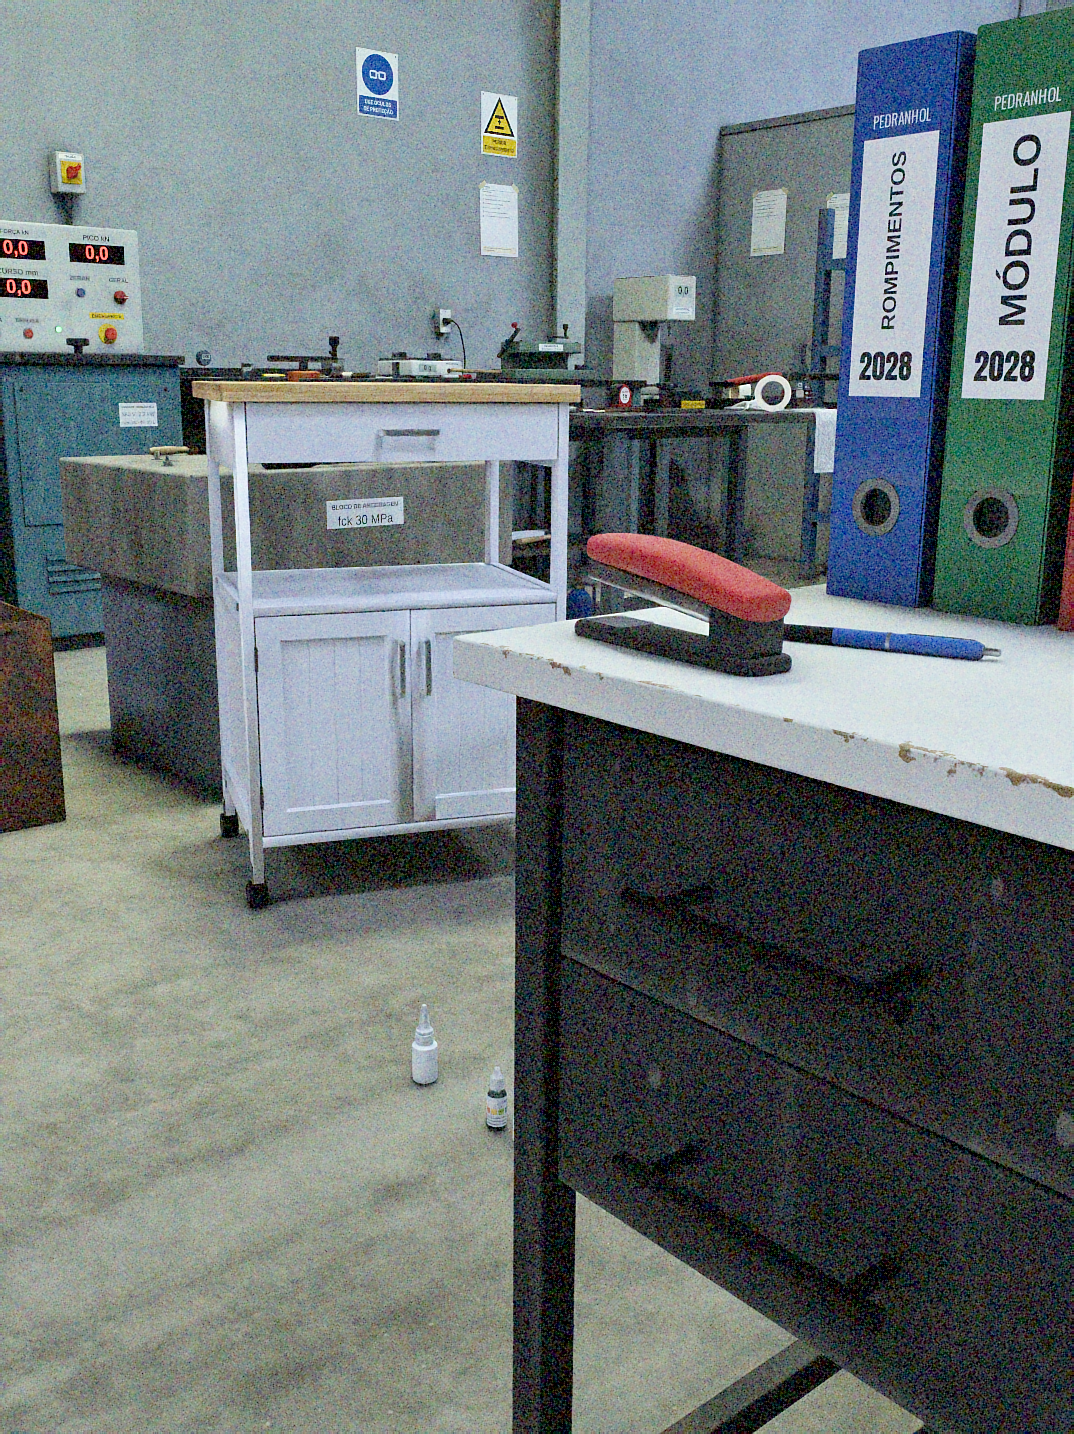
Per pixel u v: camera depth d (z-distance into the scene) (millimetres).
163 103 4991
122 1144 1638
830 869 645
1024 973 574
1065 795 507
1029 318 803
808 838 652
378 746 2356
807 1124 680
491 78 5881
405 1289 1383
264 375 5107
